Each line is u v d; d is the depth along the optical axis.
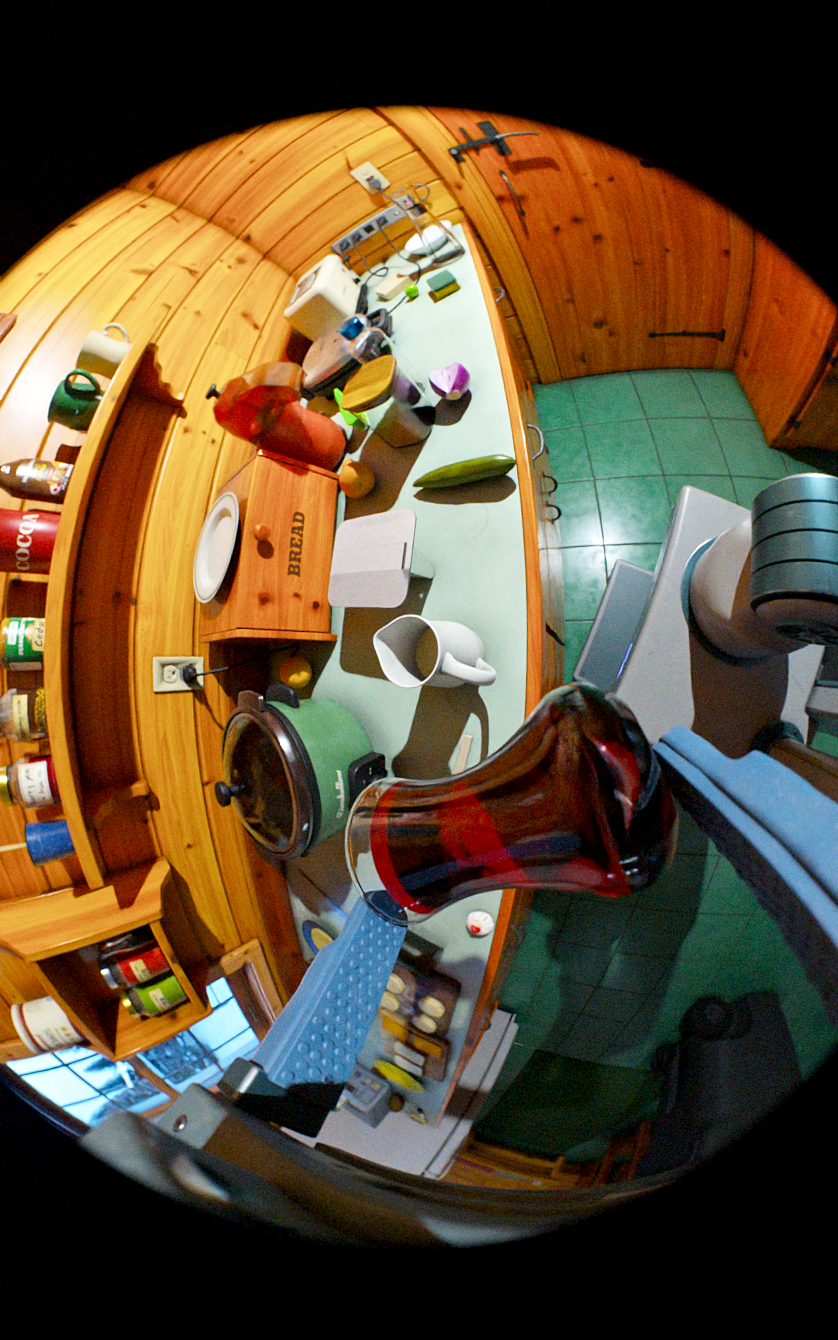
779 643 0.158
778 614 0.119
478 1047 0.963
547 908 1.146
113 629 0.406
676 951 0.759
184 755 0.537
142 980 0.276
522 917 0.788
